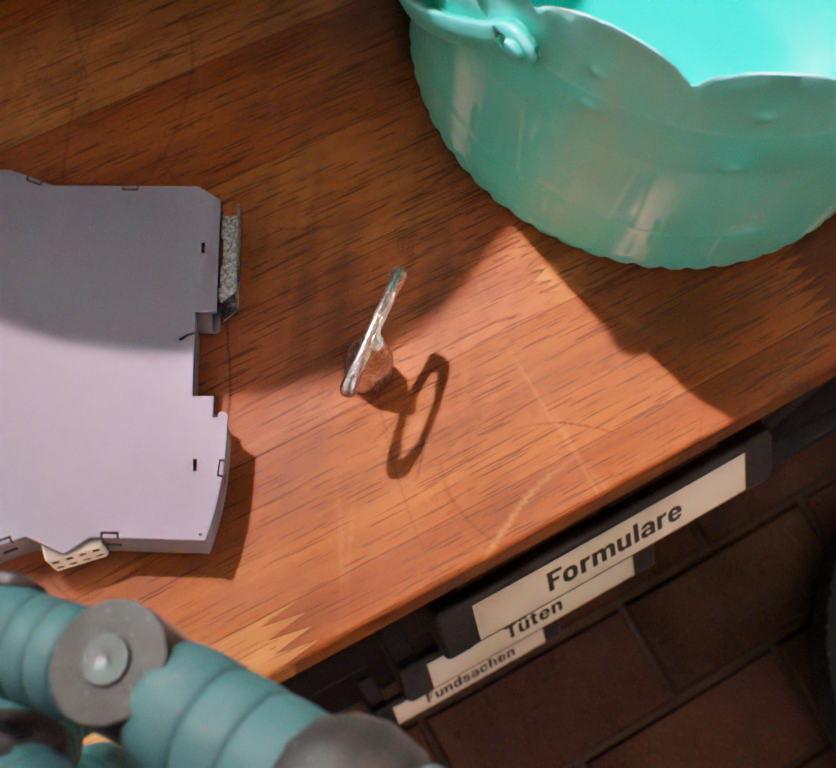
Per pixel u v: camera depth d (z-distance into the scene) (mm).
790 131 299
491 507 364
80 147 389
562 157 340
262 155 394
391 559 356
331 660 662
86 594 345
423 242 389
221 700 146
